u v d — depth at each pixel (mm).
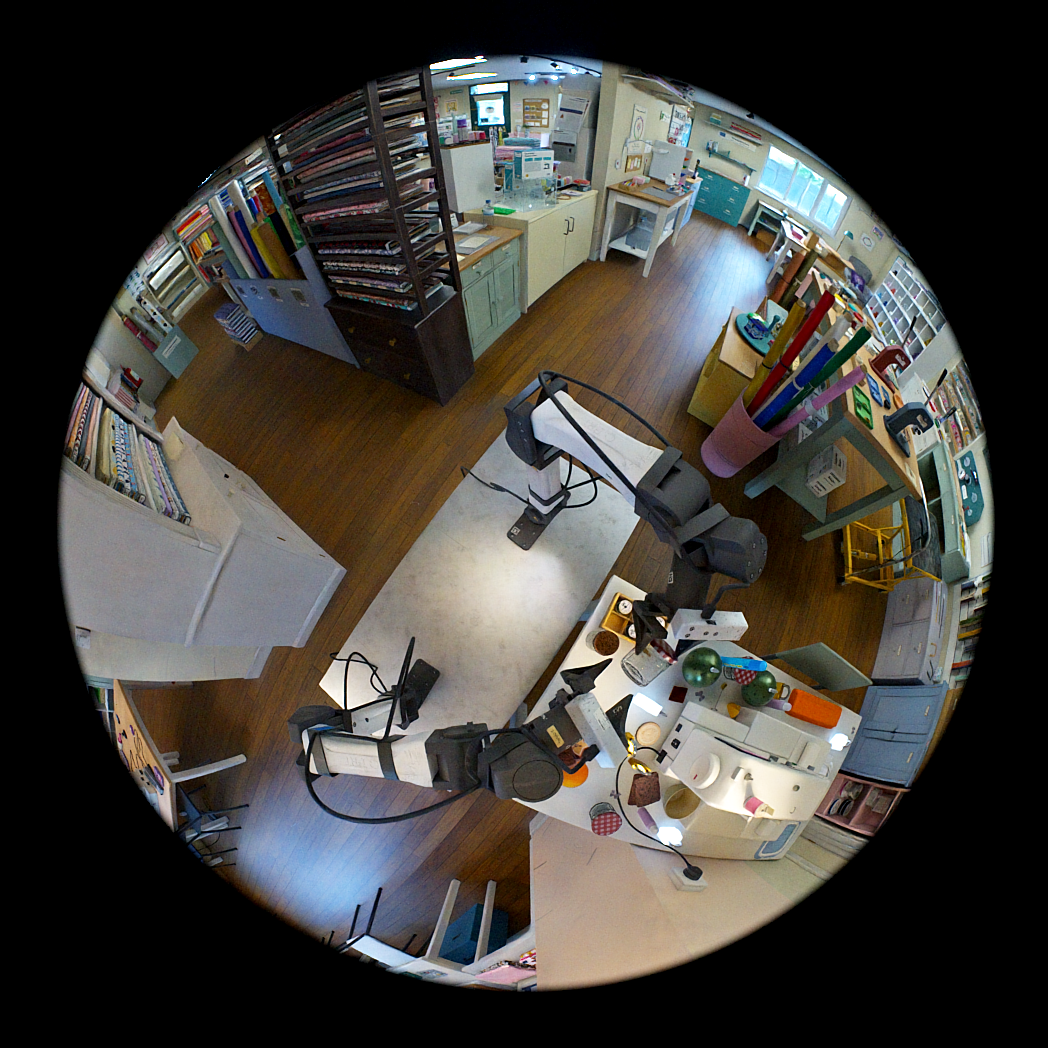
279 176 492
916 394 1304
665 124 1257
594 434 384
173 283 2172
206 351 2242
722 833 454
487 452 924
